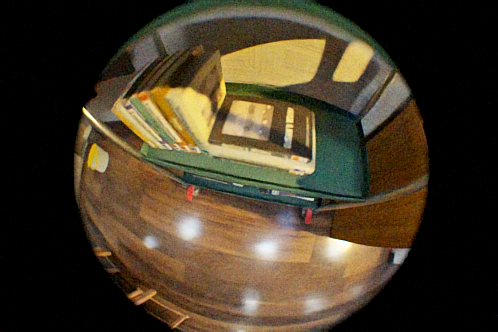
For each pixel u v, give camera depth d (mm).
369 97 332
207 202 816
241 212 802
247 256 725
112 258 579
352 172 348
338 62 272
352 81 314
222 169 348
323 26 167
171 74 146
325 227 769
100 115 710
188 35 252
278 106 303
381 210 366
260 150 276
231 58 366
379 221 358
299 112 300
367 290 513
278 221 788
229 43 303
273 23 210
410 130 211
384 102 302
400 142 286
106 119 813
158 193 822
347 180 342
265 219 792
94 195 765
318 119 397
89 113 91
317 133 381
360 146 372
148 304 465
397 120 289
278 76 416
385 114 351
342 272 651
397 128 298
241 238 758
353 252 696
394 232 240
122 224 726
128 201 790
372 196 269
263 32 250
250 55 347
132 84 160
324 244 735
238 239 756
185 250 720
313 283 646
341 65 277
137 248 682
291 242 749
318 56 284
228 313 565
